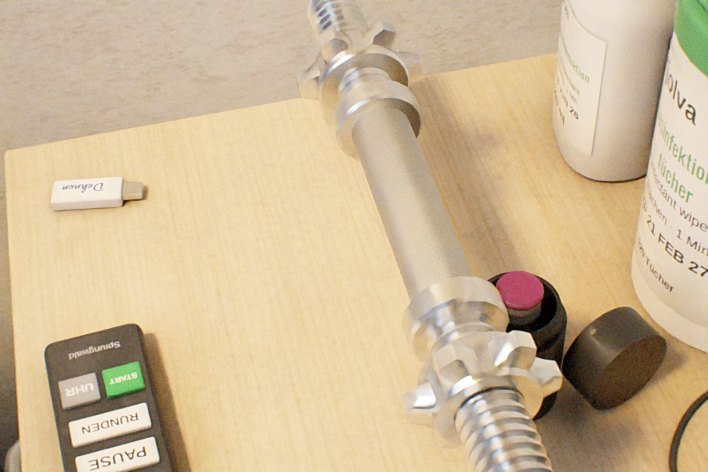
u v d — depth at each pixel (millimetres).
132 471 572
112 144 761
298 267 683
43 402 623
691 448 590
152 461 573
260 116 775
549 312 590
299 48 1059
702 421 601
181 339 649
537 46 1118
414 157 584
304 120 771
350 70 630
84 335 632
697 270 596
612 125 689
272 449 598
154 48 1024
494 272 675
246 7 1017
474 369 480
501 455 466
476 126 762
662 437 595
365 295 667
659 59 659
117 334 631
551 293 581
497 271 676
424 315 511
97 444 583
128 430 586
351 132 614
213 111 1085
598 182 723
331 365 634
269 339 647
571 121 708
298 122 770
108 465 572
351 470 588
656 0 634
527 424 479
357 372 630
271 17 1030
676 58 553
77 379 608
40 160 753
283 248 694
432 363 494
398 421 608
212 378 630
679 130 563
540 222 701
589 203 711
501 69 800
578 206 709
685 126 556
